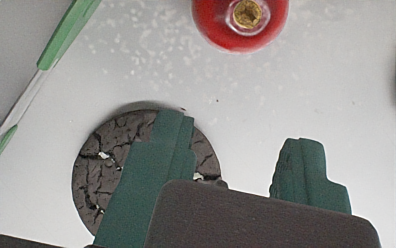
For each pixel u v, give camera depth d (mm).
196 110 380
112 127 367
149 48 375
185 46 376
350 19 379
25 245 103
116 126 366
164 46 375
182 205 83
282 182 157
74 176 371
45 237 385
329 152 387
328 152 387
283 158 175
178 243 76
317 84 382
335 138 386
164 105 379
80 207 373
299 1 376
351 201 391
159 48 375
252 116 382
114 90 377
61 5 370
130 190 139
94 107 377
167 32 374
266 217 84
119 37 373
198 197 86
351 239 83
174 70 377
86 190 370
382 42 381
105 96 377
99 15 371
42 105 376
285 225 84
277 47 378
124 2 371
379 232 394
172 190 86
